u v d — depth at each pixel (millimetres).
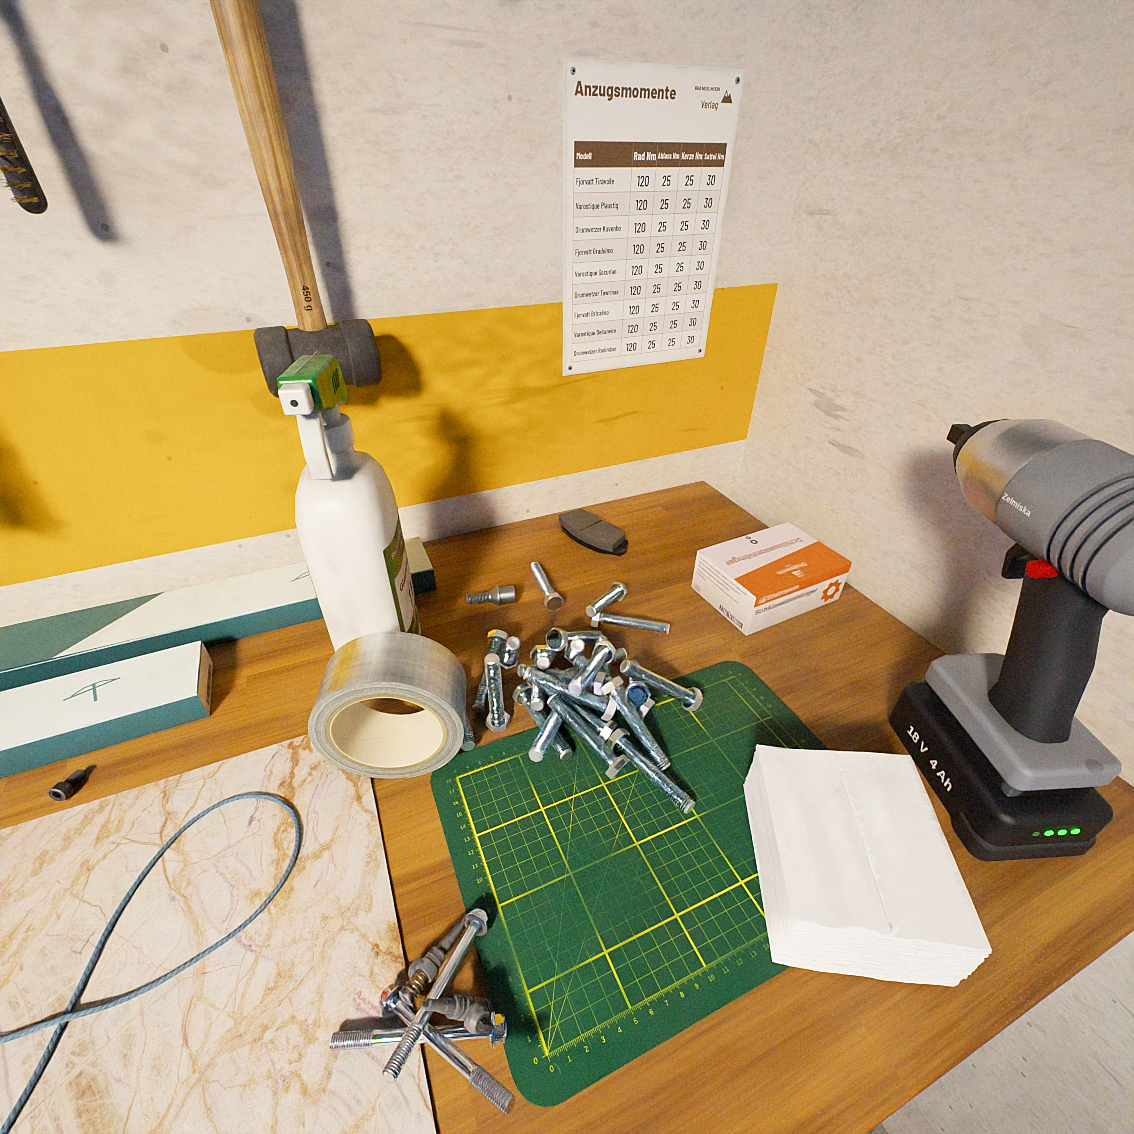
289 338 478
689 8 519
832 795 362
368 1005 315
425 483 669
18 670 490
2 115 360
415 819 407
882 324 601
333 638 469
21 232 425
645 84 536
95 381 491
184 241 465
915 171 535
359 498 407
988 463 368
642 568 658
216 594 570
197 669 485
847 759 383
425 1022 285
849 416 666
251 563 636
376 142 481
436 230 534
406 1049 272
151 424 525
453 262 554
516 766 439
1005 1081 685
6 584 548
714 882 368
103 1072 292
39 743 430
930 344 560
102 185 429
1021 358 492
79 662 508
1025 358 489
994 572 555
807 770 379
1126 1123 564
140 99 413
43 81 391
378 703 494
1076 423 467
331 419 396
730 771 435
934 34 494
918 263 552
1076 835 370
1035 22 431
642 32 515
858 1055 299
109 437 518
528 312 610
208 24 407
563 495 760
